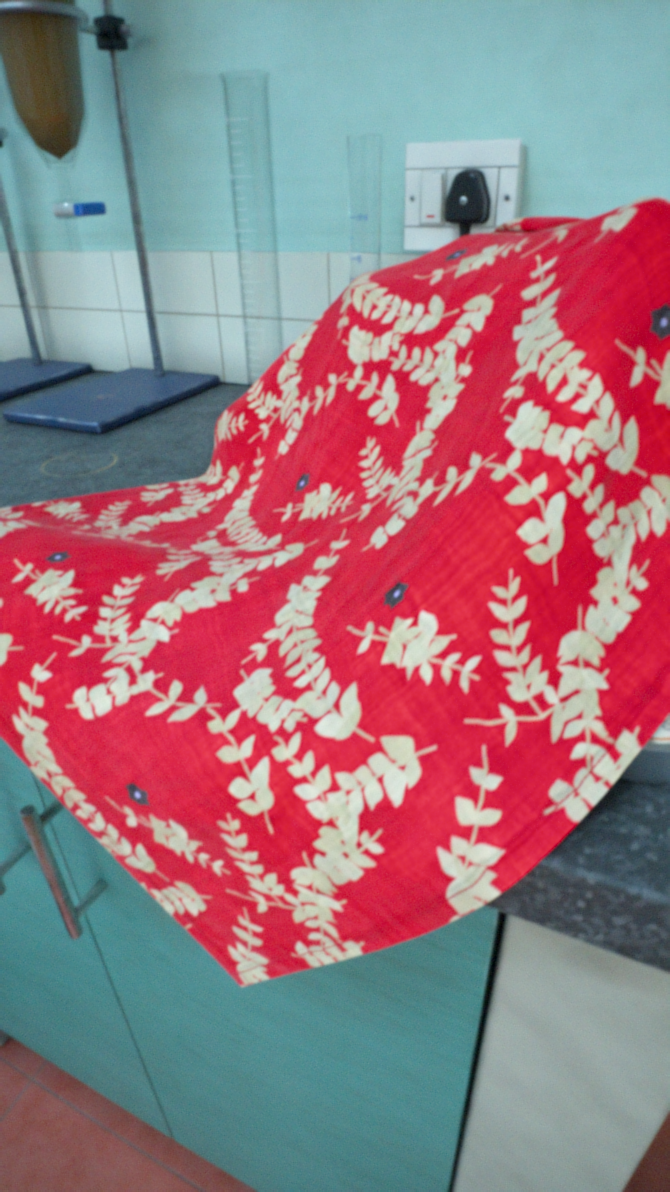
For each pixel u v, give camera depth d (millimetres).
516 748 265
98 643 350
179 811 318
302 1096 532
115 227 818
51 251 867
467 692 268
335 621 313
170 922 477
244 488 498
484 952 335
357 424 406
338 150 667
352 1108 501
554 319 304
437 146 592
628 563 291
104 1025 667
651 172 567
